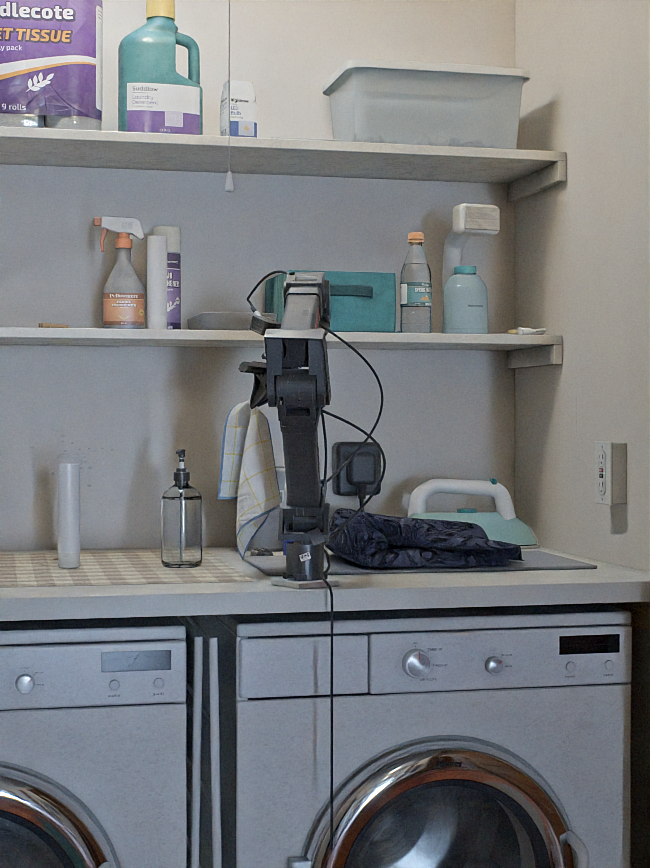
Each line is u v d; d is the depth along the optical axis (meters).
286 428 2.169
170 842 2.270
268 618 2.352
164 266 2.784
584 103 2.794
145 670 2.254
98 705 2.241
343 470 3.033
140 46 2.749
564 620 2.413
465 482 2.943
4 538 2.931
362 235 3.094
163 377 3.001
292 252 3.060
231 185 2.317
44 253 2.944
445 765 2.321
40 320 2.944
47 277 2.946
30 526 2.943
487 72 2.846
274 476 2.464
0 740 2.210
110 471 2.978
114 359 2.978
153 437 2.997
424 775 2.314
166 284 2.791
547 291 2.985
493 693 2.388
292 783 2.313
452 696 2.372
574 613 2.420
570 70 2.862
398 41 3.108
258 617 2.364
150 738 2.261
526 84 3.101
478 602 2.307
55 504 2.954
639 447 2.556
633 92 2.577
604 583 2.356
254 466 2.426
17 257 2.932
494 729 2.389
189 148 2.749
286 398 2.126
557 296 2.931
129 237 2.790
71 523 2.537
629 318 2.596
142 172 2.987
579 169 2.819
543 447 3.008
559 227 2.920
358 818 2.289
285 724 2.310
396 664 2.346
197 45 2.818
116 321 2.765
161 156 2.833
